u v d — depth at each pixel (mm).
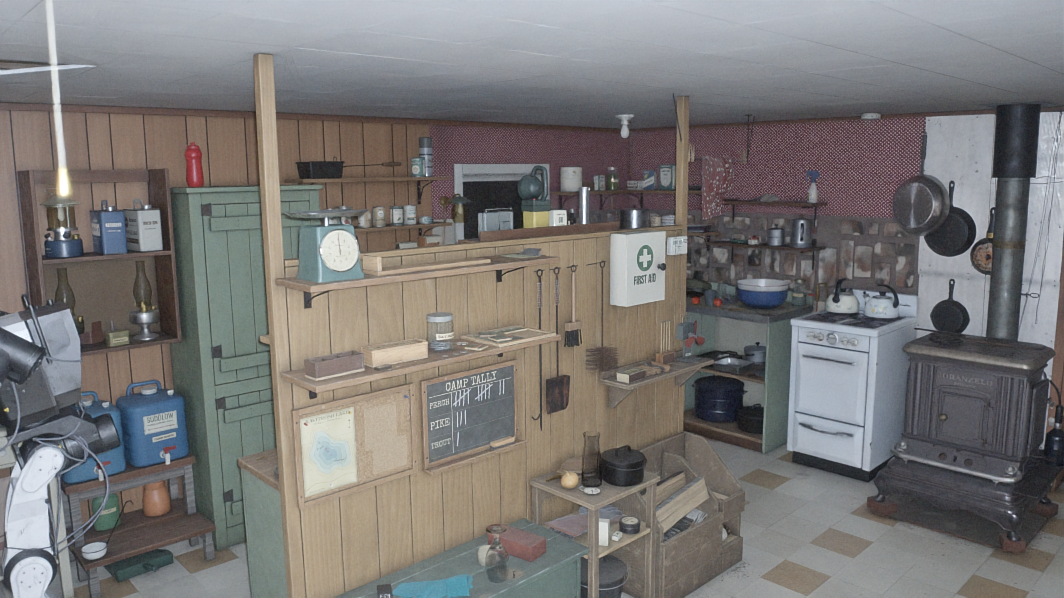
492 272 2809
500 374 2872
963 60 2386
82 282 3552
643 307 3442
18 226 3361
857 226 4906
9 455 3063
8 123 3294
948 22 1773
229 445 3700
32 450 2244
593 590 2857
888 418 4506
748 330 5581
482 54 2243
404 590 2495
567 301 3098
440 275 2373
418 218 4848
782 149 5232
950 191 4461
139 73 2498
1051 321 4164
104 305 3628
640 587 3241
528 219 3069
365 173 4555
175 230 3625
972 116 4341
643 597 3235
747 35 1961
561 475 3021
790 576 3424
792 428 4717
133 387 3770
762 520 3989
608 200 6072
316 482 2381
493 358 2854
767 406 4892
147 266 3747
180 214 3553
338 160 4424
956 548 3639
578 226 3157
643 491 3354
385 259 2489
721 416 5291
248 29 1797
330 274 2159
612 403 3319
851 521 3955
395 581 2566
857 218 4904
